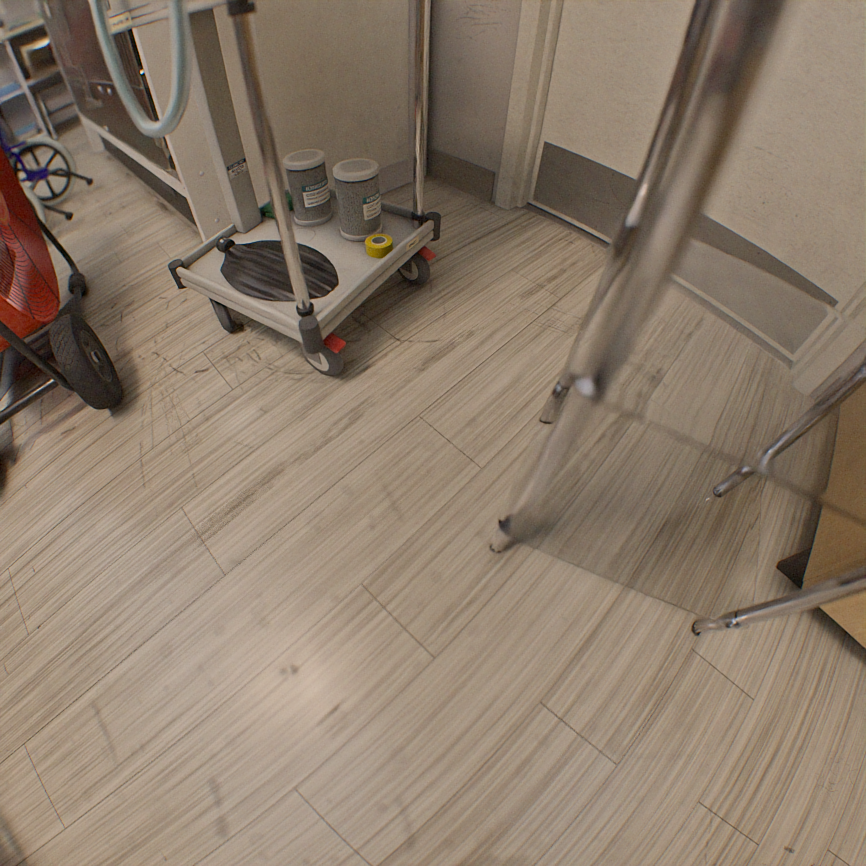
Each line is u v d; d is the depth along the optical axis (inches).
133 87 24.88
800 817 13.14
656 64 26.77
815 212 24.75
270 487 25.83
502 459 27.52
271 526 24.34
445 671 20.01
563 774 16.70
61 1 26.84
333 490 25.91
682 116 11.46
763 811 13.90
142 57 20.65
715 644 20.24
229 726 17.54
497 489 26.28
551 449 13.28
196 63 20.17
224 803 15.06
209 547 23.28
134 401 29.36
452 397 30.31
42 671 17.34
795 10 16.02
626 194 37.76
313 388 30.46
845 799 13.03
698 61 9.62
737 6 3.26
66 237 45.78
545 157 41.65
